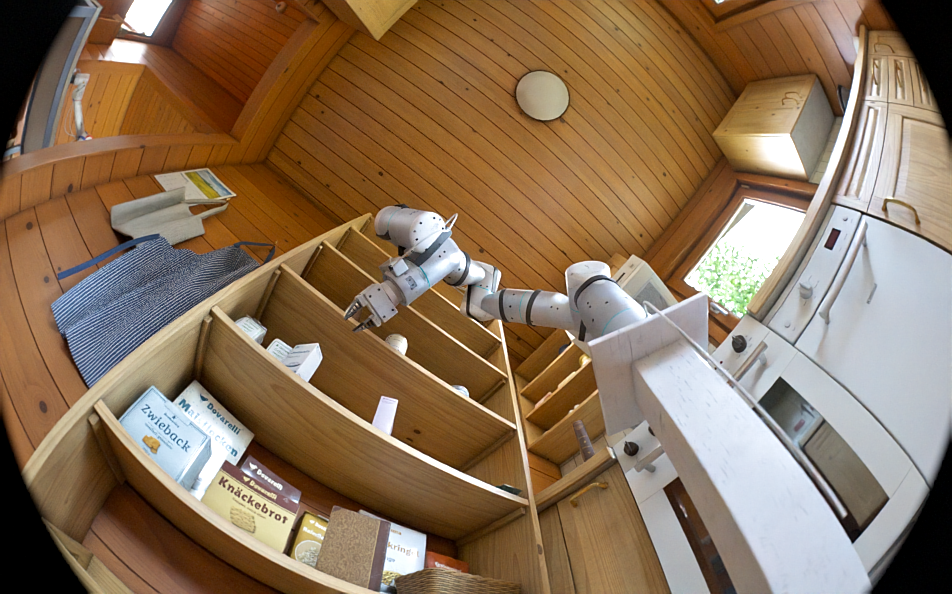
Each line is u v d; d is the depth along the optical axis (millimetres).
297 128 1737
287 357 630
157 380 349
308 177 1867
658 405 374
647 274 1311
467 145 1849
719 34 1230
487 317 1027
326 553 369
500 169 1908
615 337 444
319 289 1090
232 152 1374
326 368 874
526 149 1864
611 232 2065
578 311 804
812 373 356
